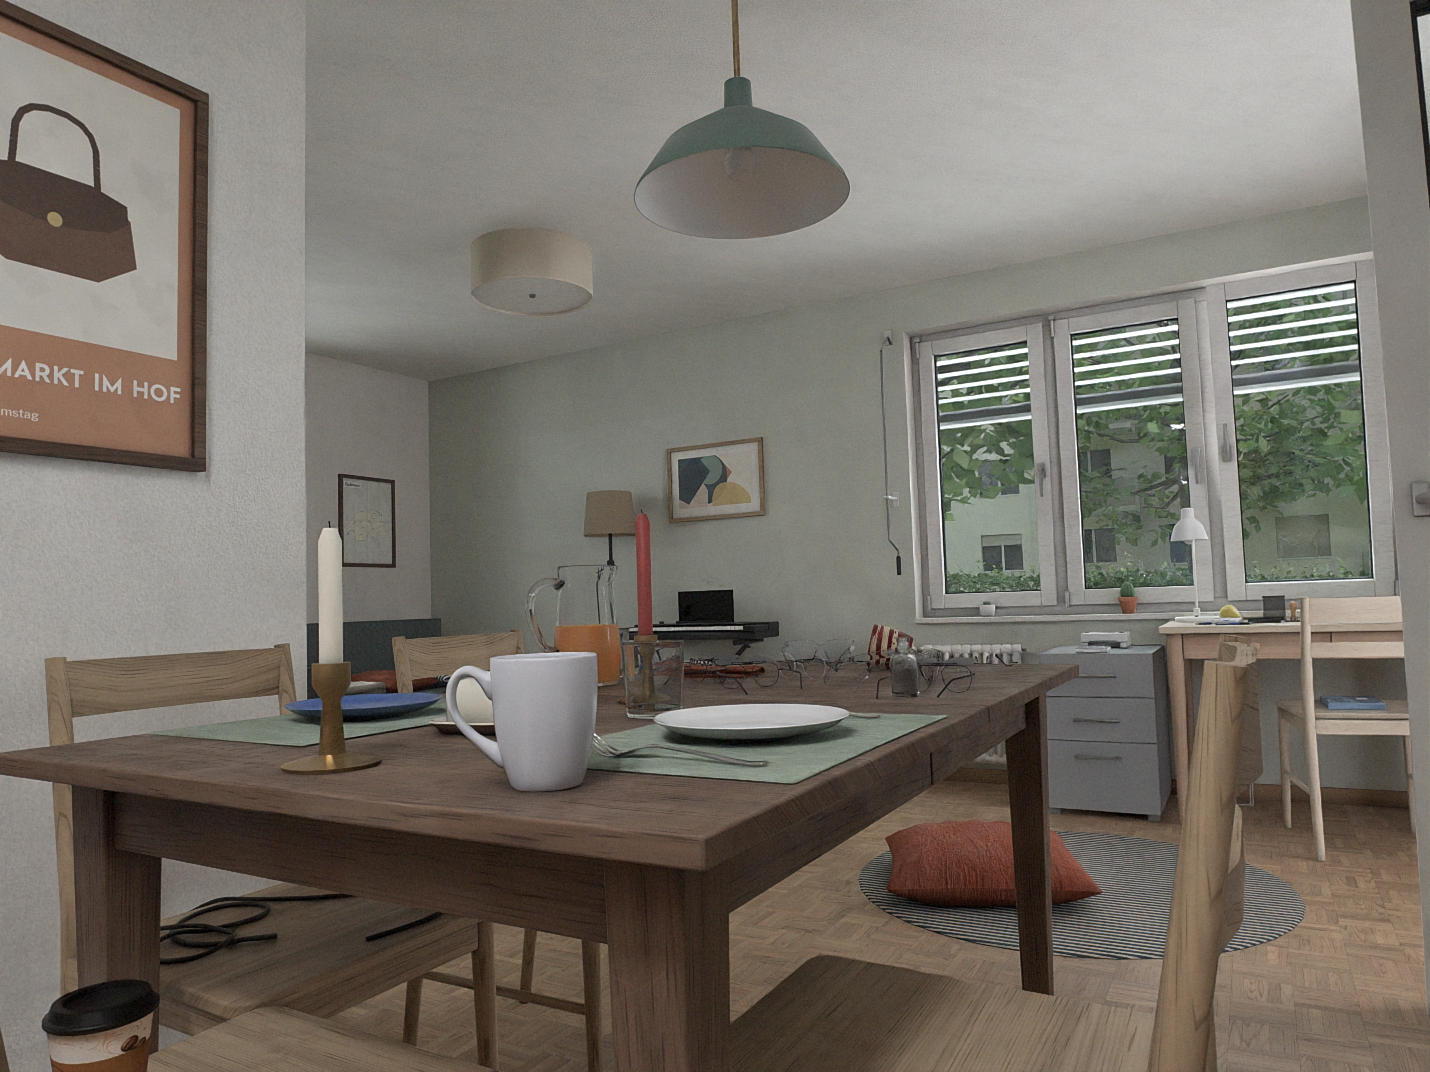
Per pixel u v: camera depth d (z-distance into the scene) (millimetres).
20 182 1438
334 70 2654
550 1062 1830
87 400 1509
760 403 5072
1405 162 1932
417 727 1136
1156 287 4116
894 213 3798
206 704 1666
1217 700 587
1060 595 4376
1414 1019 1865
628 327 5254
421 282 4415
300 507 1857
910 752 902
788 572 4954
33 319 1445
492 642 2096
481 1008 1367
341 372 5724
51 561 1460
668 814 626
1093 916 2530
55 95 1488
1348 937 2316
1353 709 3093
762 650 5013
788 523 4964
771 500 5018
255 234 1803
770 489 5024
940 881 2615
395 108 2871
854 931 2502
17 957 1384
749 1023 955
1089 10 2488
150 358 1602
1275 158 3389
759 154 1747
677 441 5327
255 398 1785
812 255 4239
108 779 890
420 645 1894
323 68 2642
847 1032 927
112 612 1535
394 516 5991
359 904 1385
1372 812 3555
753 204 1818
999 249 4233
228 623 1711
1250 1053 1762
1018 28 2562
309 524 5467
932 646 4484
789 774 741
